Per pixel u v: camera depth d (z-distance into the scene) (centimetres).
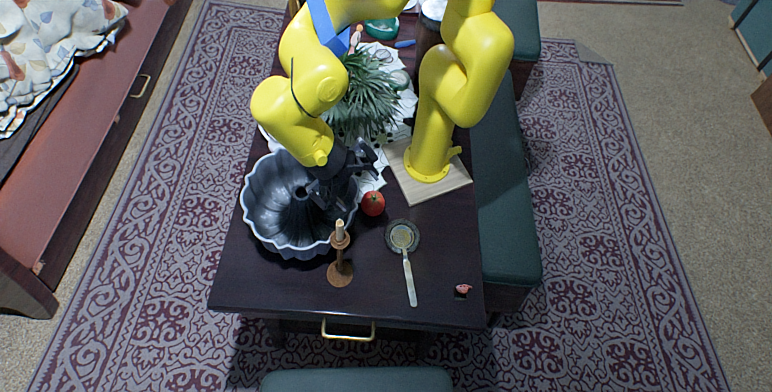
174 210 174.7
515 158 147.4
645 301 170.8
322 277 99.9
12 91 122.9
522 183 142.2
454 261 104.8
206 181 182.9
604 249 181.2
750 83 242.1
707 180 205.4
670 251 183.4
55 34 136.2
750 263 184.3
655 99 231.3
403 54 143.0
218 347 149.0
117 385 141.6
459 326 97.0
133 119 190.1
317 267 101.1
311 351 150.3
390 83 133.0
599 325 164.1
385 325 100.4
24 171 131.5
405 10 154.5
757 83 242.4
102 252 163.7
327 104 68.1
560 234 183.3
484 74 83.8
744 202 200.3
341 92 67.5
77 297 154.9
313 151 73.3
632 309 168.6
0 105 120.7
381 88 119.7
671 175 205.4
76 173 152.6
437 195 113.7
